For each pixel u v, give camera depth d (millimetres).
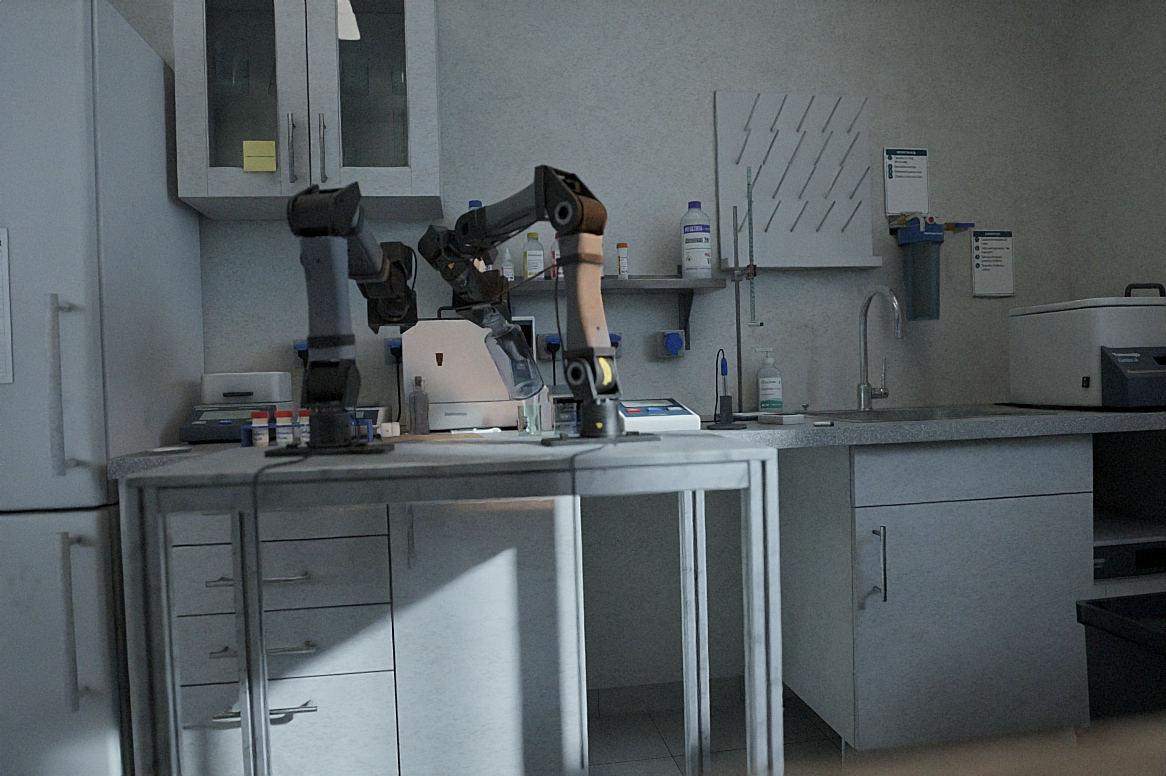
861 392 2241
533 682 1615
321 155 1858
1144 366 1838
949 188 2455
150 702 992
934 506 1741
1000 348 2490
